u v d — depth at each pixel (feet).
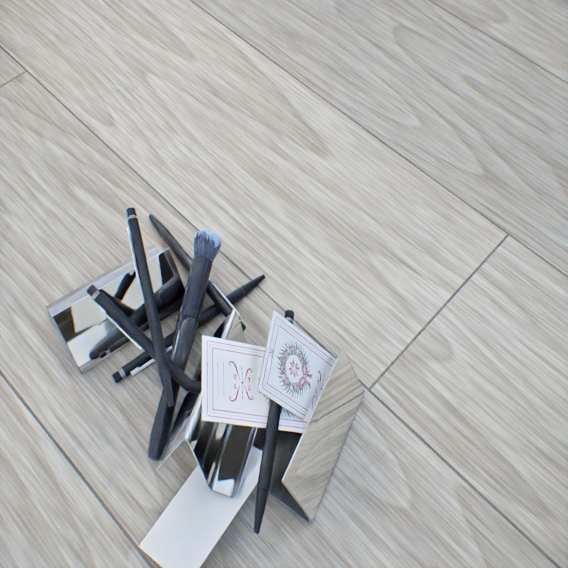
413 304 1.727
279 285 1.755
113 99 2.110
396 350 1.658
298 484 1.382
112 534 1.430
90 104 2.097
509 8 2.350
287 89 2.138
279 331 1.425
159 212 1.878
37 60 2.200
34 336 1.674
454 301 1.732
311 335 1.679
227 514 1.376
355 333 1.682
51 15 2.319
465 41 2.260
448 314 1.712
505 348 1.663
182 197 1.907
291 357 1.443
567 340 1.676
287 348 1.437
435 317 1.707
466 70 2.186
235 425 1.496
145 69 2.182
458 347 1.663
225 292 1.743
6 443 1.532
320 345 1.664
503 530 1.438
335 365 1.470
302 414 1.443
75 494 1.473
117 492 1.475
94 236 1.834
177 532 1.398
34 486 1.482
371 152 1.999
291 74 2.174
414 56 2.221
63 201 1.897
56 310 1.638
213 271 1.777
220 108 2.092
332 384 1.465
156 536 1.413
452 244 1.826
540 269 1.785
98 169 1.959
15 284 1.753
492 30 2.289
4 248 1.812
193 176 1.948
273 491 1.436
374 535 1.431
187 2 2.361
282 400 1.400
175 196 1.909
